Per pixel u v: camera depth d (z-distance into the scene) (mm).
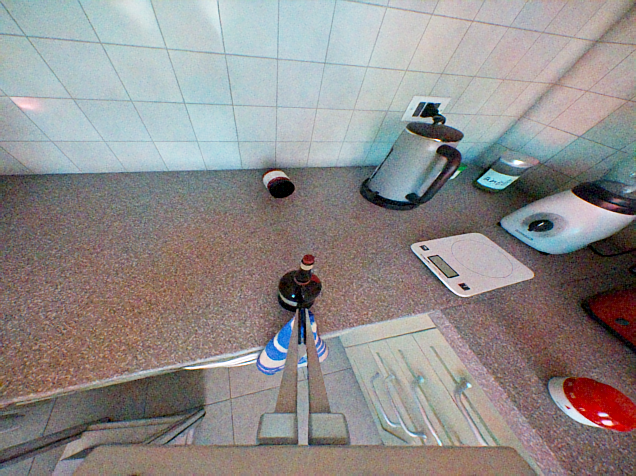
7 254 374
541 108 644
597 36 521
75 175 551
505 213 618
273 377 990
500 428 359
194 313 333
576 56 554
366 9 395
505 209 633
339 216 536
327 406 93
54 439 620
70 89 409
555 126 624
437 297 396
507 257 465
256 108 507
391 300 382
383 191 552
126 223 451
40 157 505
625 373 331
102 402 874
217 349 301
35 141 474
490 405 369
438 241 480
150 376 857
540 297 418
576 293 434
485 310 386
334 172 692
